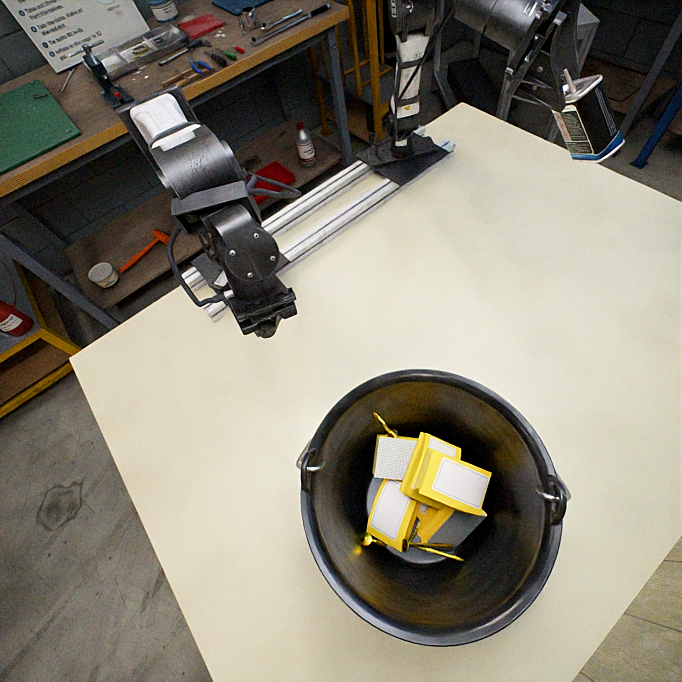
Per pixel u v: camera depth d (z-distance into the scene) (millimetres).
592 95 513
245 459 750
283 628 606
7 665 1294
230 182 400
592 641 556
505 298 867
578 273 878
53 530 1502
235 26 1556
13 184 1199
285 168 2082
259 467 739
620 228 929
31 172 1209
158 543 691
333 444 518
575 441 696
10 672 1283
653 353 762
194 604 637
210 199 379
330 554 432
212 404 819
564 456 686
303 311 914
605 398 729
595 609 574
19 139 1274
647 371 746
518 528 477
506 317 842
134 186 2154
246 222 361
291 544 665
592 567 600
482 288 888
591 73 2253
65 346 1649
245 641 604
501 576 442
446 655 567
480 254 939
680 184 2027
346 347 851
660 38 2137
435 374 516
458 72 2371
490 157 1115
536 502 448
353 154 2483
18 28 1494
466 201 1036
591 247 910
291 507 696
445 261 940
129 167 2074
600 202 978
